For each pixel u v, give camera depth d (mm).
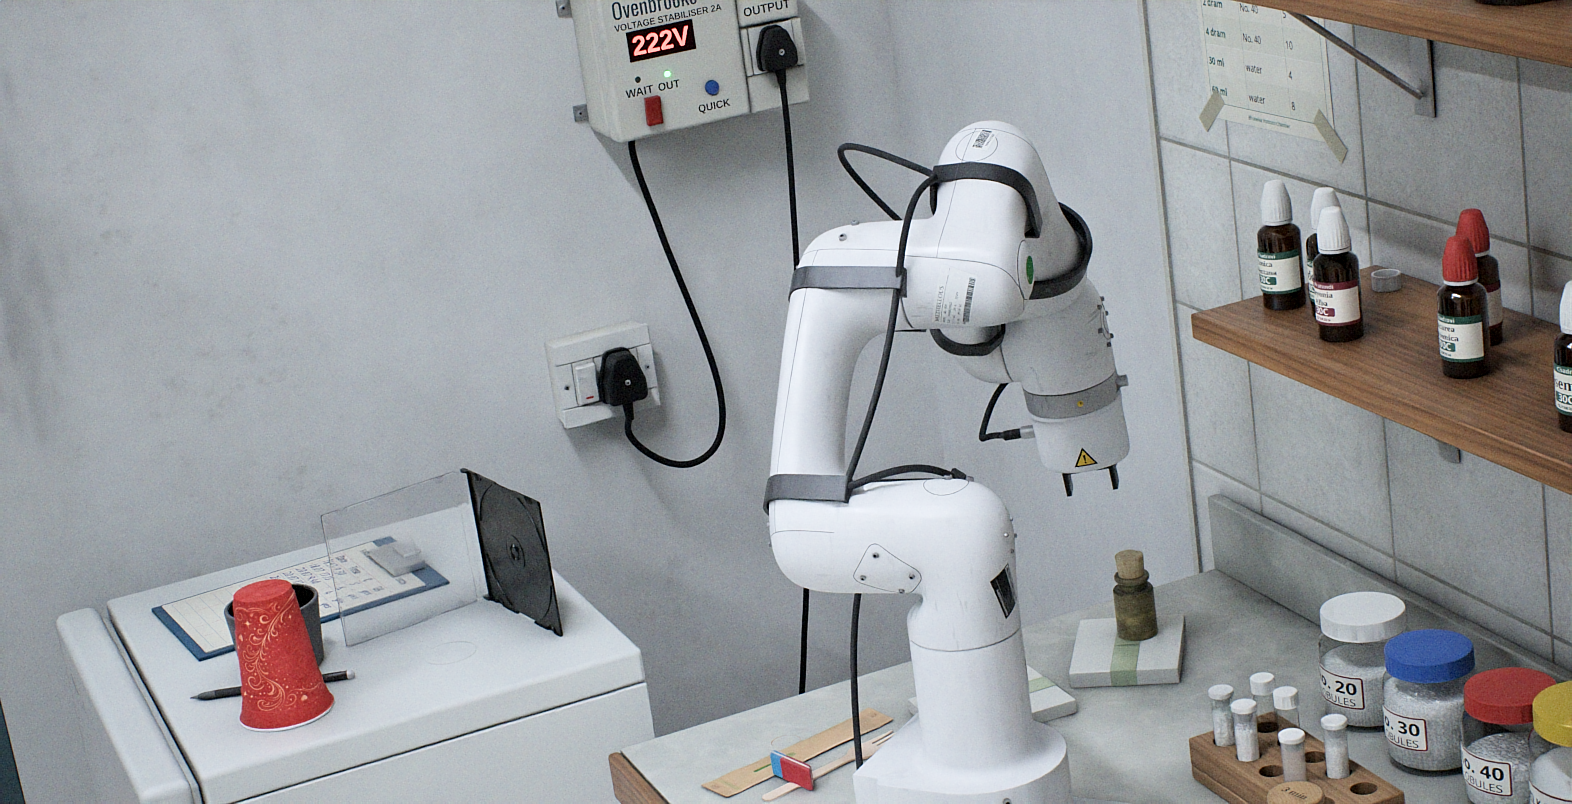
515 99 2754
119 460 2679
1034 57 2597
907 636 3069
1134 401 2575
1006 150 2000
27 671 2690
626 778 2238
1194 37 2311
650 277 2853
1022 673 1933
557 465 2859
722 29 2724
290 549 2767
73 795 2736
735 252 2884
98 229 2622
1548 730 1851
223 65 2633
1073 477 2739
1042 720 2219
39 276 2610
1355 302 1951
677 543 2933
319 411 2747
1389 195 2095
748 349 2915
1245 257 2320
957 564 1884
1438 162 2025
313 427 2748
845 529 1906
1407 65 2032
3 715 2691
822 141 2895
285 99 2664
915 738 2009
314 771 2238
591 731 2327
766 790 2172
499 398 2818
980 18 2686
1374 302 2038
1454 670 2019
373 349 2754
